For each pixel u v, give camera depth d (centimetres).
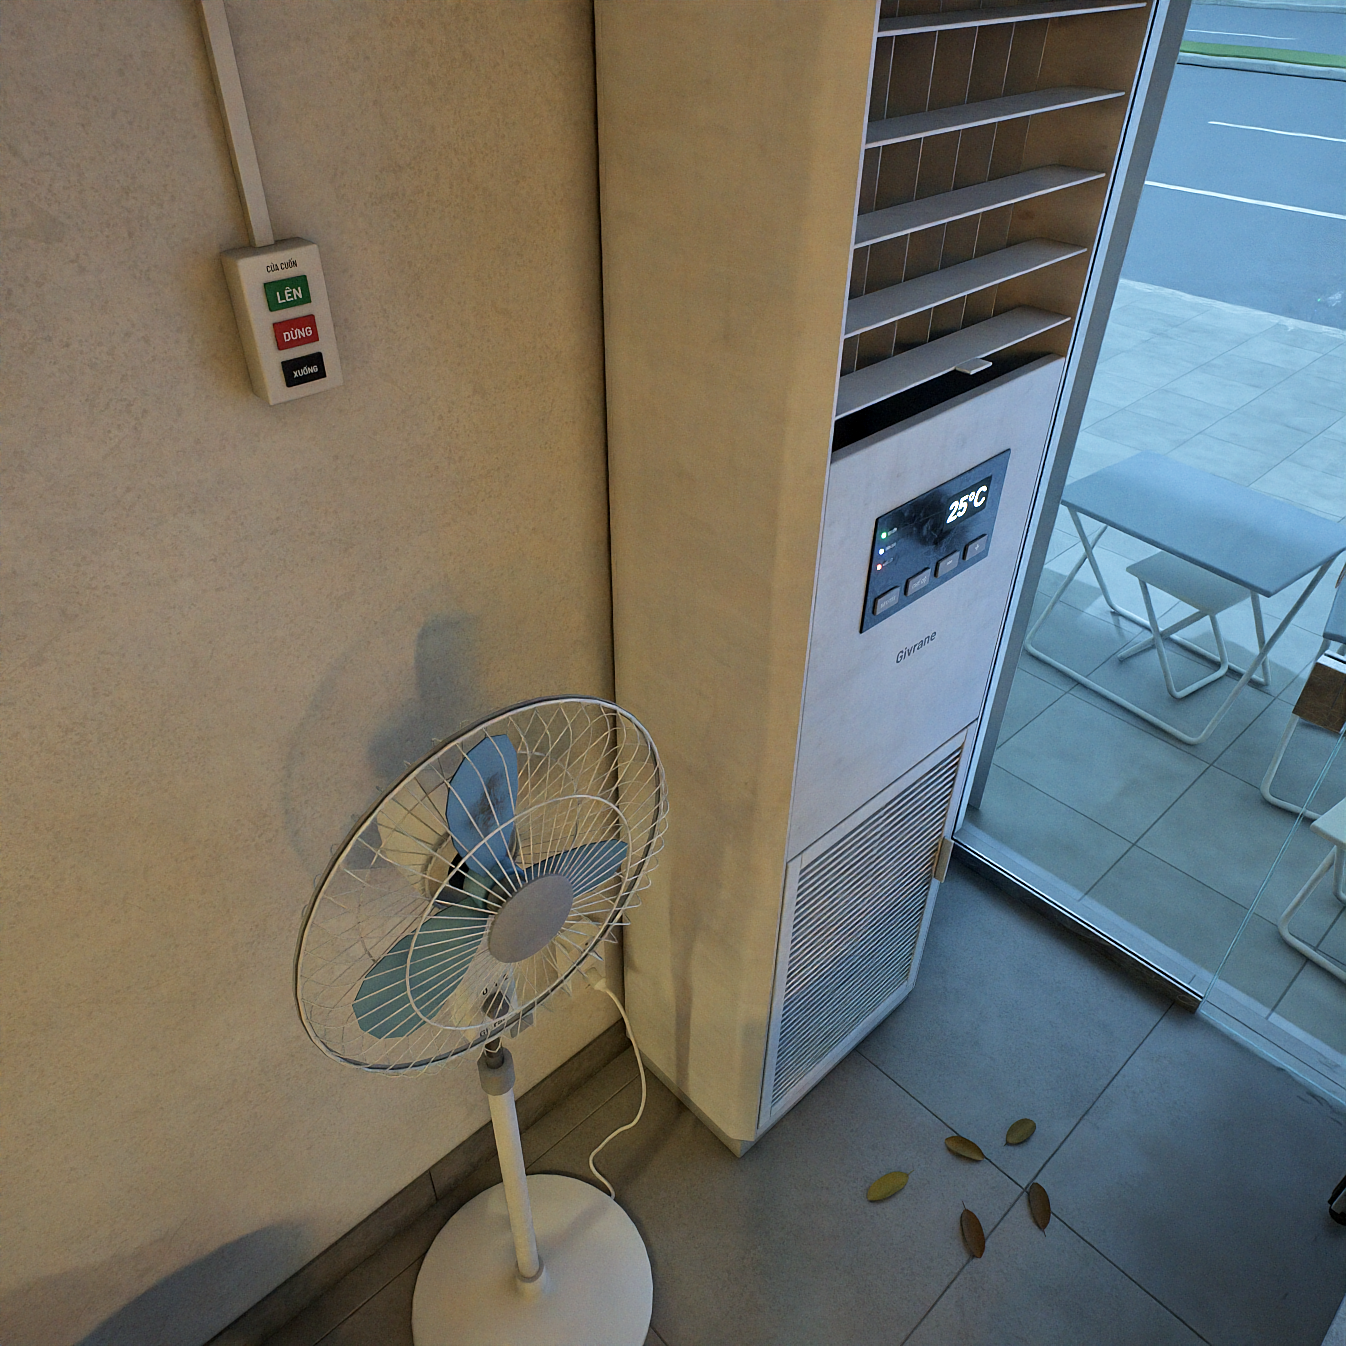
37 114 70.5
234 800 107.4
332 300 90.6
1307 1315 158.8
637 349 108.7
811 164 83.8
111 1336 131.7
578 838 153.5
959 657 142.0
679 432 109.2
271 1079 130.7
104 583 88.0
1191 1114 184.9
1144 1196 173.2
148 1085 116.9
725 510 108.9
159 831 102.8
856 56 78.8
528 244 101.8
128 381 82.1
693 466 109.8
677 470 112.1
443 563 112.4
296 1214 147.2
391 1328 156.6
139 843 101.9
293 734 108.8
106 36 71.2
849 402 100.1
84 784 95.0
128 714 94.9
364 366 95.5
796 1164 177.2
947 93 101.8
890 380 104.7
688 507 113.3
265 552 97.1
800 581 107.3
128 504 86.4
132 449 84.6
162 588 91.7
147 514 87.9
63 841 96.1
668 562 120.2
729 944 146.9
